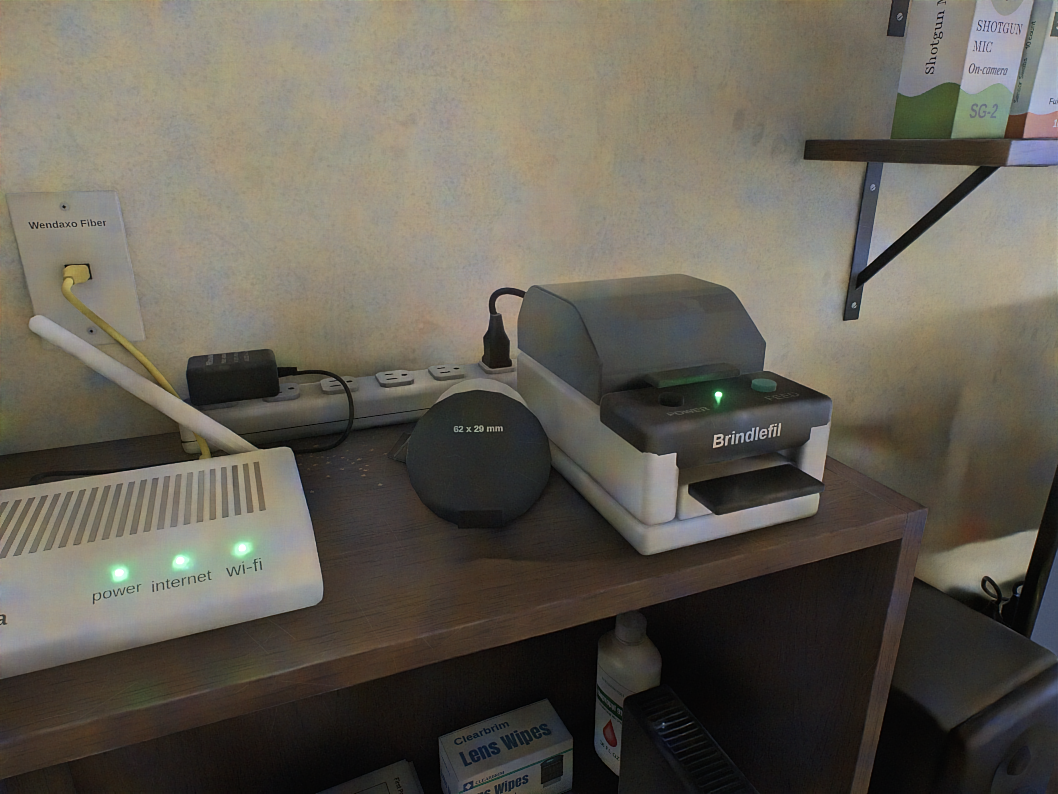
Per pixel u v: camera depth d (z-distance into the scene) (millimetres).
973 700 549
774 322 792
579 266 680
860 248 799
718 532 403
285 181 561
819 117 728
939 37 603
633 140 660
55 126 495
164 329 562
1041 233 908
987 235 873
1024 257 911
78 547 342
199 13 505
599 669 740
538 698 788
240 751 667
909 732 548
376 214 595
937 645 607
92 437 568
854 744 512
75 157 505
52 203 505
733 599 629
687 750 575
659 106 658
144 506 380
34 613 312
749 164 714
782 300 786
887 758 571
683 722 603
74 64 488
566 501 458
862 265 808
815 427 405
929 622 636
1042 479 1087
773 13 671
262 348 595
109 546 343
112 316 541
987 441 1005
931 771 540
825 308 813
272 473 417
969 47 584
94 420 564
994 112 621
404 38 560
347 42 546
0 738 278
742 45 670
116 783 630
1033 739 566
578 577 379
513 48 593
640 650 704
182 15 502
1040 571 662
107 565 332
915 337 883
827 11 692
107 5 485
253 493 394
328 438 556
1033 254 915
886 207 799
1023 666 583
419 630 338
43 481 488
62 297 525
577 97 627
